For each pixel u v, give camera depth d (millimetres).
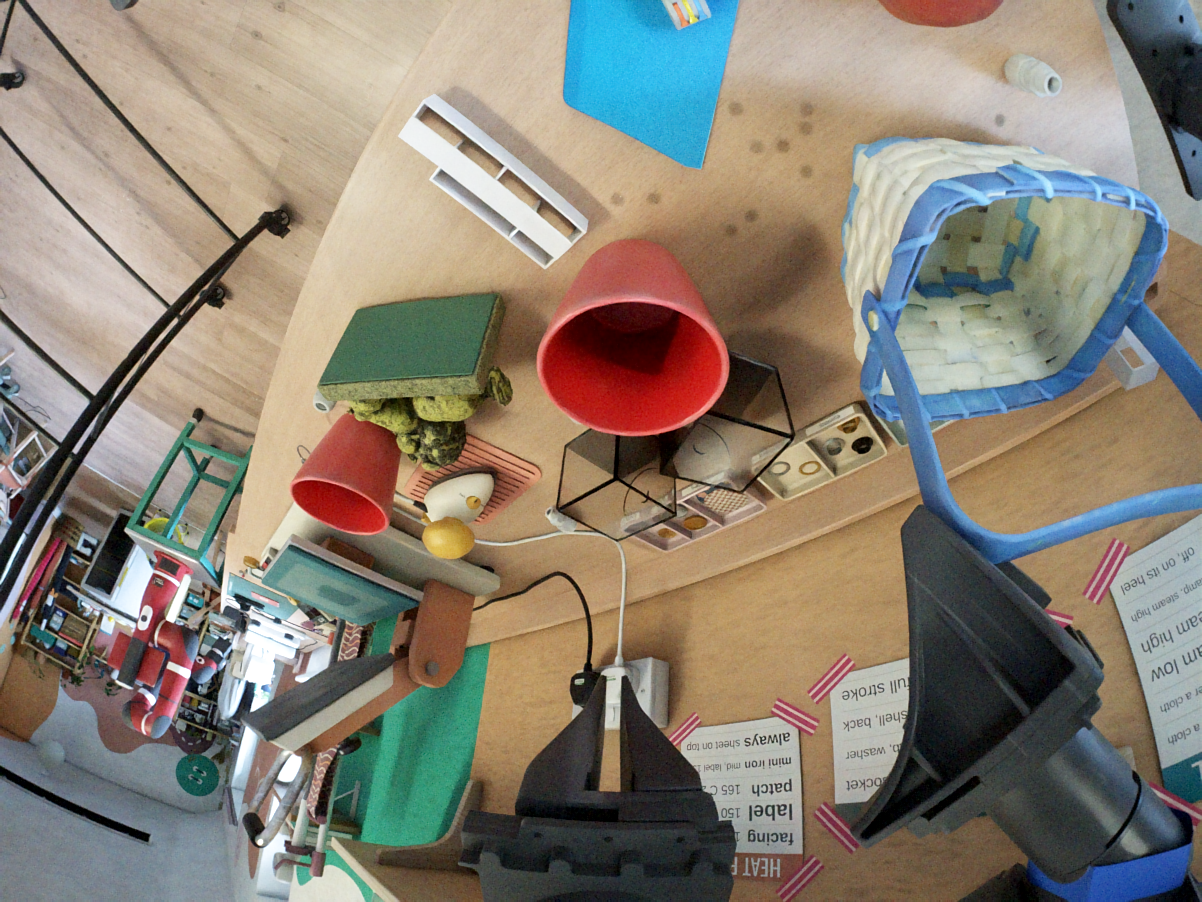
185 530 3307
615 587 692
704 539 602
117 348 1614
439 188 278
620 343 345
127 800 3113
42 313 1427
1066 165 138
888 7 139
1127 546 218
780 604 483
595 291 240
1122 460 244
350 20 747
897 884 235
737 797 393
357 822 1006
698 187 265
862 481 454
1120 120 144
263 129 942
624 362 336
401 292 346
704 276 315
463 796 686
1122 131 149
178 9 631
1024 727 88
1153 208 105
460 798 736
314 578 589
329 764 729
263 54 781
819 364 363
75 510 3690
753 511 518
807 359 360
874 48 177
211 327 1509
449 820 724
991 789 103
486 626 937
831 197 254
